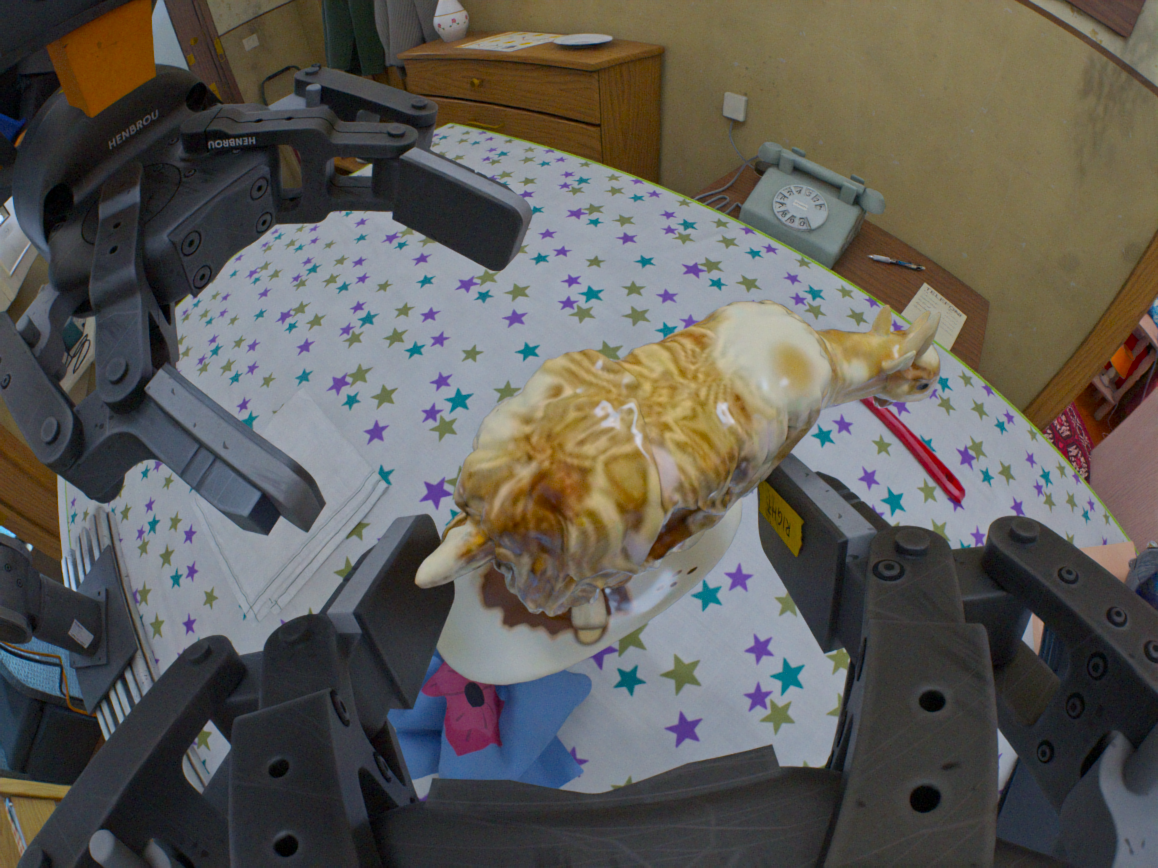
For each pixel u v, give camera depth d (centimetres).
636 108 86.9
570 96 80.2
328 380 43.3
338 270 52.6
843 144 69.5
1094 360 48.1
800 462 8.3
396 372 42.9
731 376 6.4
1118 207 27.7
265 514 6.9
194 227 7.3
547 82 80.5
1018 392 71.0
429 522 9.7
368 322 46.9
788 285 45.2
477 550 7.1
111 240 5.7
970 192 54.9
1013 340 65.7
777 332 6.7
